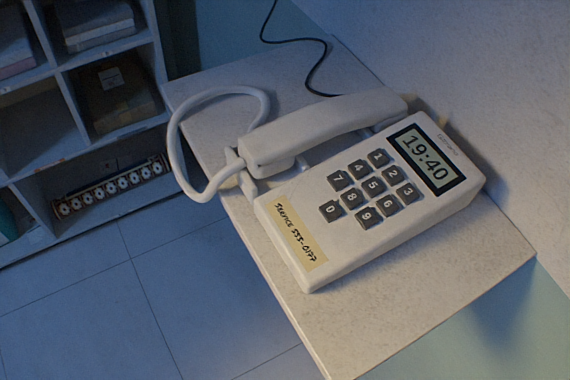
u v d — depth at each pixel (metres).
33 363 1.344
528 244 0.423
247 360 1.437
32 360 1.349
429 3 0.417
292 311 0.366
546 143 0.362
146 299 1.528
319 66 0.556
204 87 0.516
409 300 0.380
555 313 0.425
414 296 0.382
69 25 0.985
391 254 0.405
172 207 1.761
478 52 0.390
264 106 0.489
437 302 0.380
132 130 1.332
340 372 0.339
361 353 0.350
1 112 1.344
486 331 0.554
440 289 0.388
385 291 0.383
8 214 1.481
